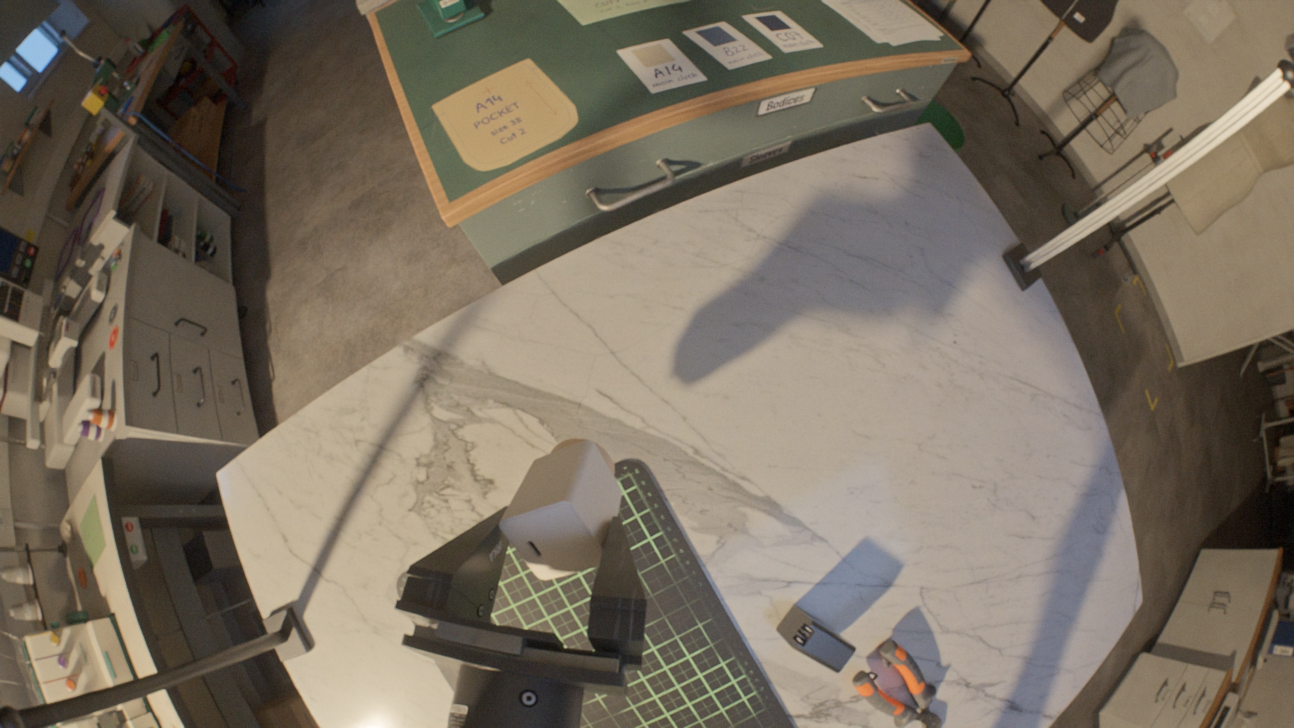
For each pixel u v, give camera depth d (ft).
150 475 2.615
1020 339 1.427
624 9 1.628
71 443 1.749
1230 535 3.446
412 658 1.221
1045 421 1.359
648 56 1.543
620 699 1.197
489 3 1.683
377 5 1.768
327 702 1.165
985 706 1.132
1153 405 4.175
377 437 1.368
